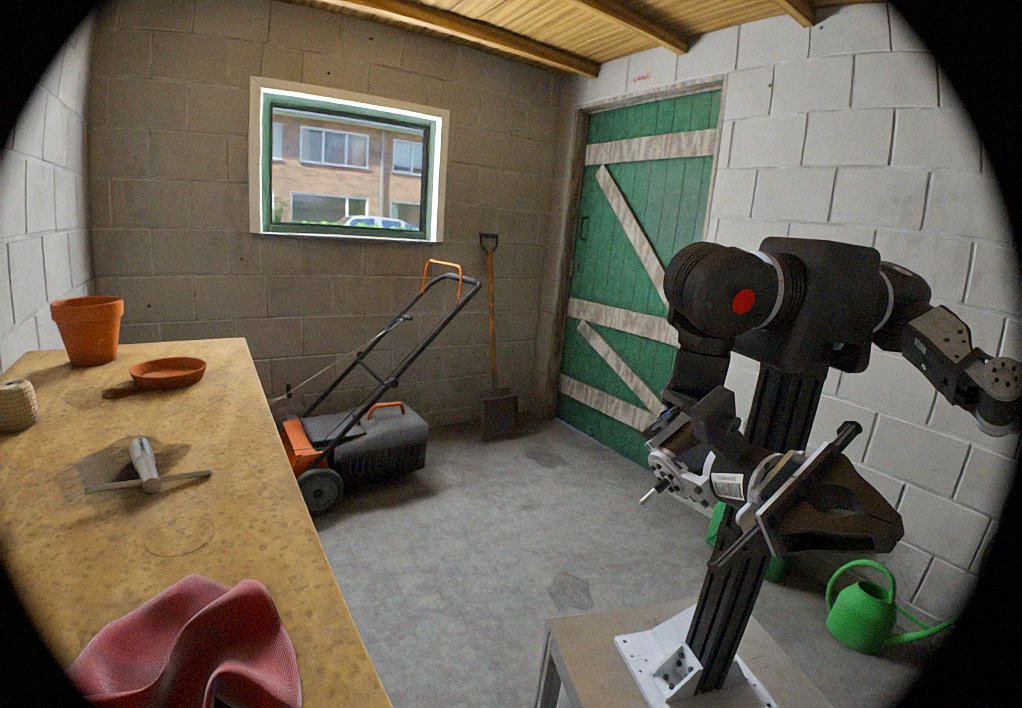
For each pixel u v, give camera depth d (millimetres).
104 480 539
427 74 2305
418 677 1234
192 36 1725
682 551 1874
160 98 1734
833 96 1512
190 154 1859
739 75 1809
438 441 2715
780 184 1730
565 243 2858
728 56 1836
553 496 2230
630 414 2587
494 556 1777
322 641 361
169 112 1769
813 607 1555
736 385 1973
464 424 2984
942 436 1325
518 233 2860
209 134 1879
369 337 2525
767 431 615
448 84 2378
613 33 2037
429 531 1896
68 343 904
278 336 2270
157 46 1666
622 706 718
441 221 2548
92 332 915
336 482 1920
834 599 1592
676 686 717
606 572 1728
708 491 387
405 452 2167
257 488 569
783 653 824
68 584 365
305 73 2009
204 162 1898
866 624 1313
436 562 1717
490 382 3050
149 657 313
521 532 1937
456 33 2032
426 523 1947
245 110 1924
